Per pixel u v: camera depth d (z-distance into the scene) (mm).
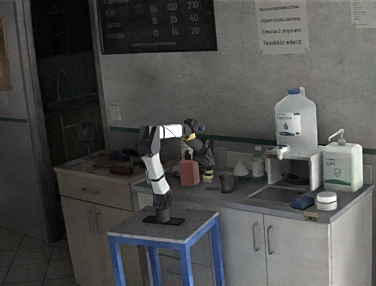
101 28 3745
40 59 5786
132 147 3844
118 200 3306
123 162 3565
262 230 2700
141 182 3195
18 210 4967
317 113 2944
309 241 2553
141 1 3475
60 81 6397
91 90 6773
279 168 3005
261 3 2983
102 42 3767
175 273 3090
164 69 3505
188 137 2788
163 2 3372
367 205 2801
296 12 2873
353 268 2734
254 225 2690
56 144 5727
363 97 2767
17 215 5000
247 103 3195
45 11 5870
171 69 3471
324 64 2852
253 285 2817
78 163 3627
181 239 2490
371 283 2981
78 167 3534
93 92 6697
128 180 3212
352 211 2658
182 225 2649
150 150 2544
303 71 2934
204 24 3230
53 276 4129
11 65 4505
